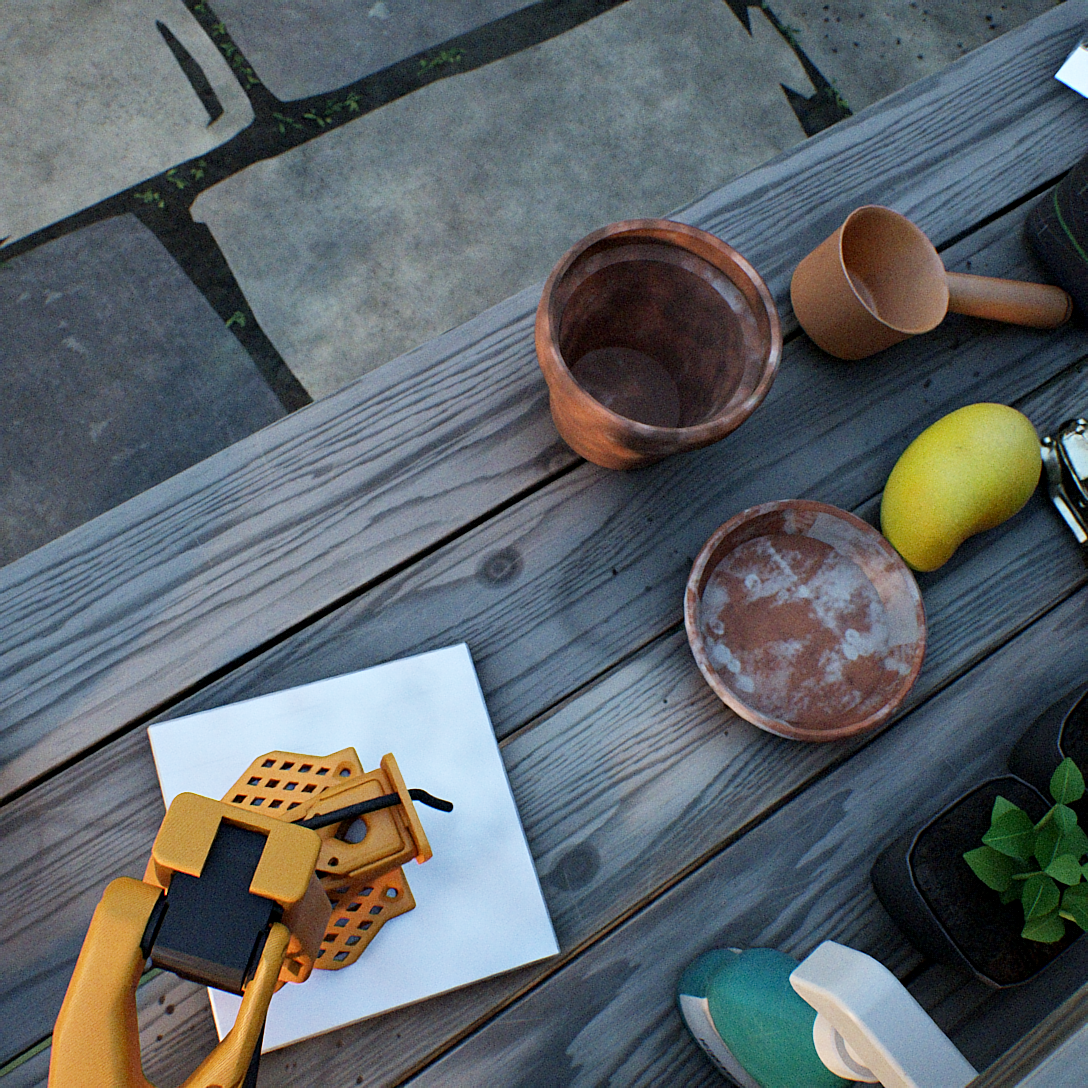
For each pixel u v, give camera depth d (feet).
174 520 2.350
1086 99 2.994
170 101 5.794
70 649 2.250
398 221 5.784
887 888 2.250
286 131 5.840
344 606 2.350
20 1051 2.046
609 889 2.265
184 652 2.279
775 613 2.451
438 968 2.129
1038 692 2.509
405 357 2.523
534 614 2.400
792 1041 1.809
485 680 2.347
